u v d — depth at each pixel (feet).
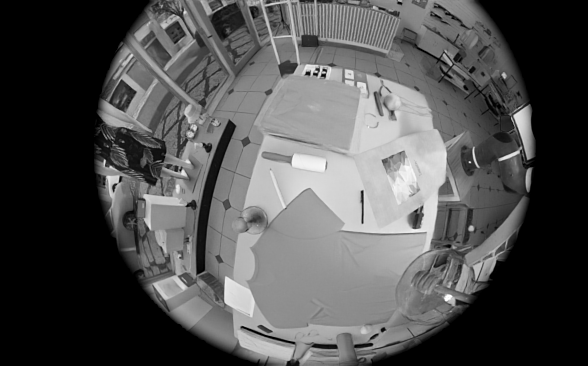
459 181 1.317
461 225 2.765
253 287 0.841
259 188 1.282
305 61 6.091
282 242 1.071
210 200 3.734
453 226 2.866
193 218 2.945
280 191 1.268
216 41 3.665
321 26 5.386
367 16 4.092
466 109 4.957
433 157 1.114
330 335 0.487
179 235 2.431
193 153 3.810
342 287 0.851
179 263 2.460
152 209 1.552
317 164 1.193
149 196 1.776
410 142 1.318
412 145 1.303
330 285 0.871
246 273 0.922
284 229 1.120
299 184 1.287
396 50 6.438
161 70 1.807
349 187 1.255
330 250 1.030
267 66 6.152
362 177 1.278
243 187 3.989
